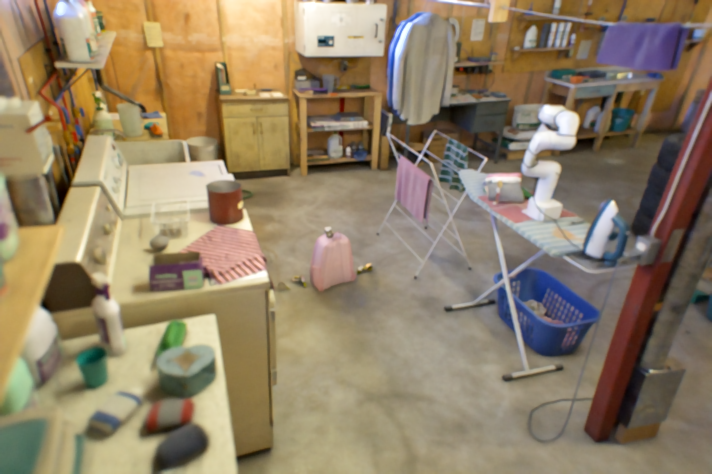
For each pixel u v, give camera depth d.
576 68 6.466
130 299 1.779
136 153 3.515
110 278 1.873
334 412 2.527
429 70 3.663
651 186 4.205
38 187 1.813
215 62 5.001
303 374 2.749
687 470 2.382
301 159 5.364
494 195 2.739
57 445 1.124
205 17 4.871
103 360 1.478
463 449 2.376
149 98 5.041
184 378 1.432
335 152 5.545
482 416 2.552
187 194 2.597
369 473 2.244
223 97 4.854
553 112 2.407
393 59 3.618
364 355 2.900
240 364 2.044
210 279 1.901
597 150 6.500
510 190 2.757
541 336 2.905
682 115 7.391
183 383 1.441
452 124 6.267
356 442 2.378
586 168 5.946
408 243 4.144
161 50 4.891
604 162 6.148
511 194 2.740
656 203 4.160
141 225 2.279
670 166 4.024
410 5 5.435
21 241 1.341
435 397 2.643
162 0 4.707
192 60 4.983
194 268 1.810
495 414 2.568
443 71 3.713
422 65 3.635
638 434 2.476
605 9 6.209
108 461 1.296
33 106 1.739
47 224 1.873
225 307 1.900
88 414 1.421
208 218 2.368
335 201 4.866
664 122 7.343
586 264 2.217
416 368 2.825
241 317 1.944
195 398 1.469
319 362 2.836
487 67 5.997
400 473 2.251
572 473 2.312
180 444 1.286
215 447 1.328
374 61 5.582
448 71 3.724
